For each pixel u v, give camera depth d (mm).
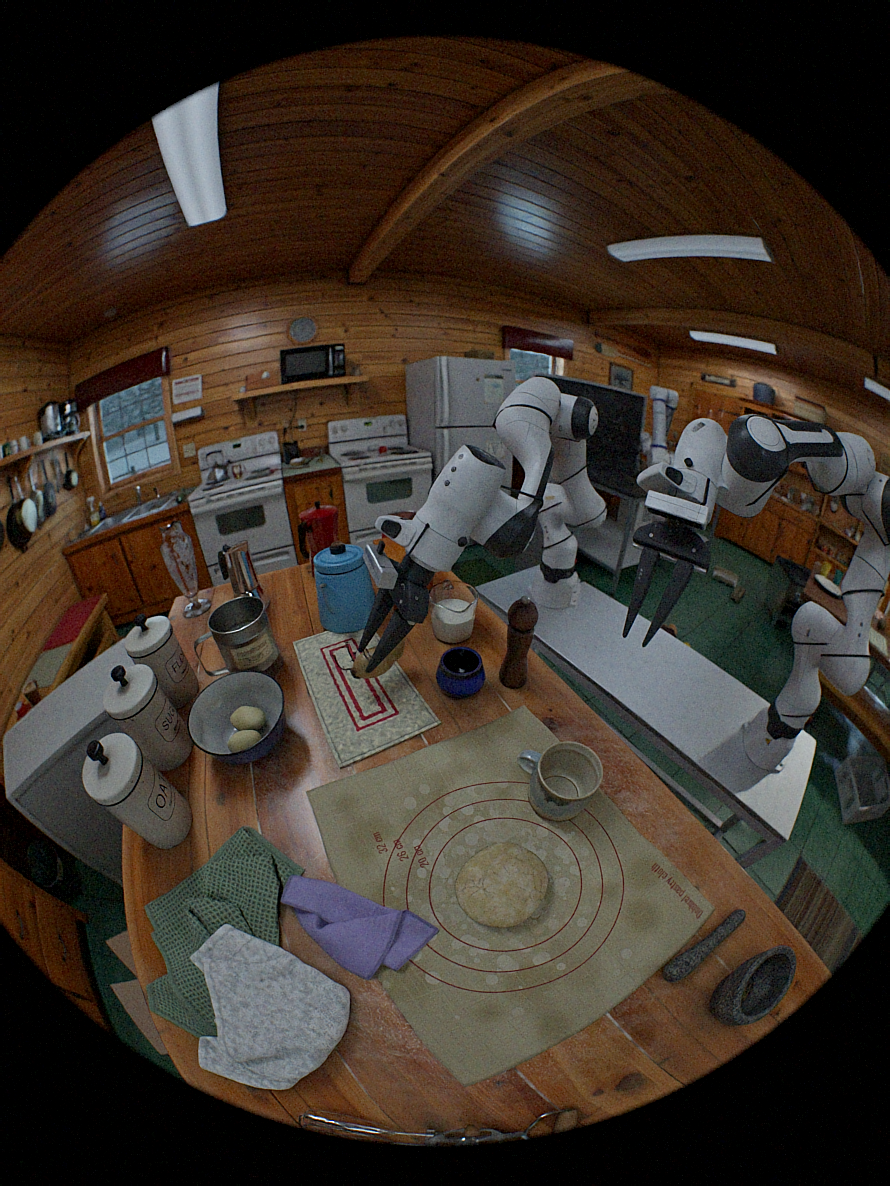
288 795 432
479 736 538
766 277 758
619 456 3604
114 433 1957
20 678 881
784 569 1949
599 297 2555
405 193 964
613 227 1098
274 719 544
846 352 685
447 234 1572
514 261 2009
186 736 466
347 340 2536
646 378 4150
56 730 515
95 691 688
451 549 483
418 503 2911
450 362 2330
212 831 354
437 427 2639
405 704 595
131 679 389
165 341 1765
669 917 231
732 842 830
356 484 2598
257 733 491
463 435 2691
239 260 1419
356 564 726
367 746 516
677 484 389
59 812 423
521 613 547
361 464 2512
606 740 510
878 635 720
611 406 3210
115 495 2141
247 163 422
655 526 432
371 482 2643
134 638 476
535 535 2521
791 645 1828
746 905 189
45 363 899
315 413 2751
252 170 492
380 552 498
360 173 753
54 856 412
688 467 397
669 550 410
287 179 663
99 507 2013
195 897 251
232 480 2360
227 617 639
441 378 2372
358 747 514
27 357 629
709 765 558
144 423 2092
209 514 2168
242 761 424
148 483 2285
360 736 533
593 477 2492
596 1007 147
